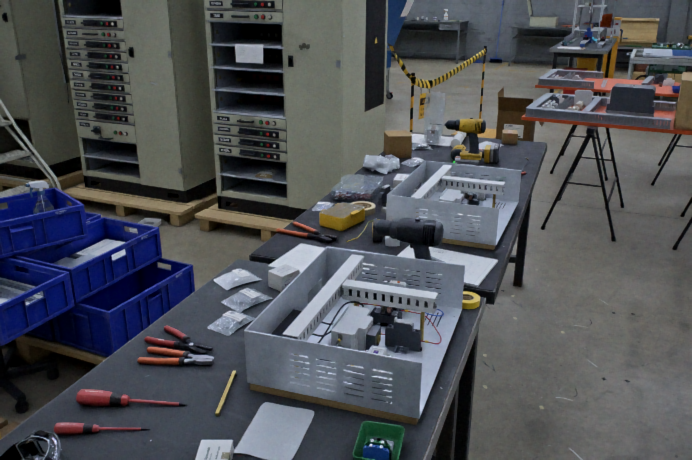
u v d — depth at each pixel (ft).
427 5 48.561
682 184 19.243
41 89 17.741
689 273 13.420
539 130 26.088
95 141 17.490
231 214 15.550
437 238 5.851
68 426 4.290
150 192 16.679
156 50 15.130
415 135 12.549
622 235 15.404
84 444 4.225
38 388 9.621
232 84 15.407
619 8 43.532
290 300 5.362
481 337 11.008
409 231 5.907
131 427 4.386
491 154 10.643
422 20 47.549
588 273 13.411
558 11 45.091
